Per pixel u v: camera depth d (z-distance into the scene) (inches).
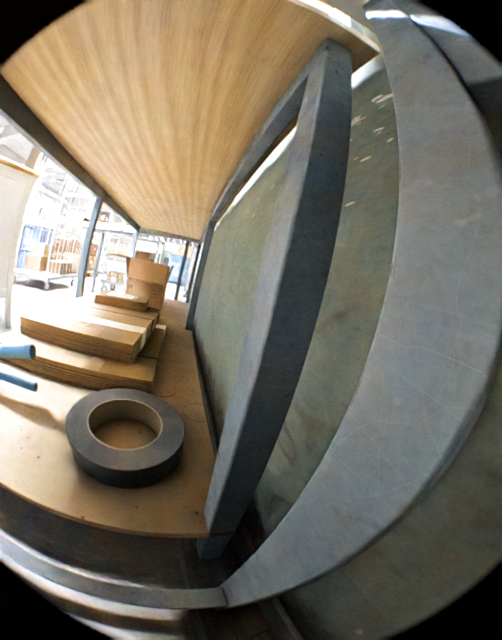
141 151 19.37
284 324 5.57
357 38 3.01
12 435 5.89
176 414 14.22
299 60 5.99
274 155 19.57
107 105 9.78
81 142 14.99
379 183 6.21
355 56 4.40
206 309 43.25
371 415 2.09
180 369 25.98
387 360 2.09
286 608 3.08
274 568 2.29
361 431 2.15
